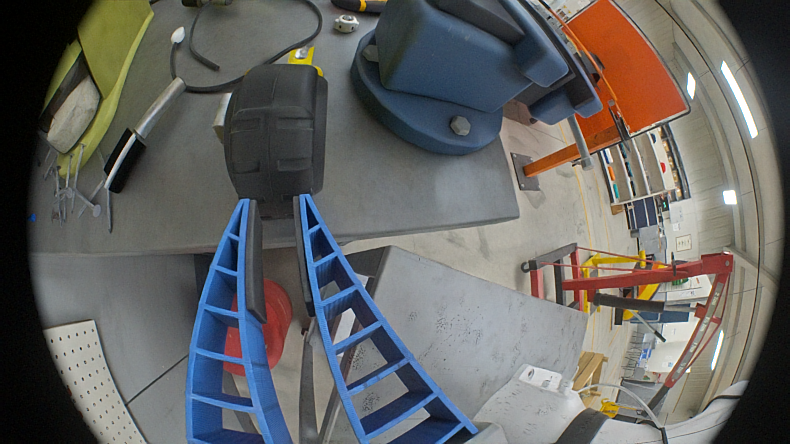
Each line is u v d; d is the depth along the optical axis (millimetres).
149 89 69
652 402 398
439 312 190
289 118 57
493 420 164
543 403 151
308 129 60
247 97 50
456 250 1245
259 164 56
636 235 3596
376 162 140
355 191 131
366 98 137
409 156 152
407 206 143
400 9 89
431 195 152
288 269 871
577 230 2003
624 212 3656
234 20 108
